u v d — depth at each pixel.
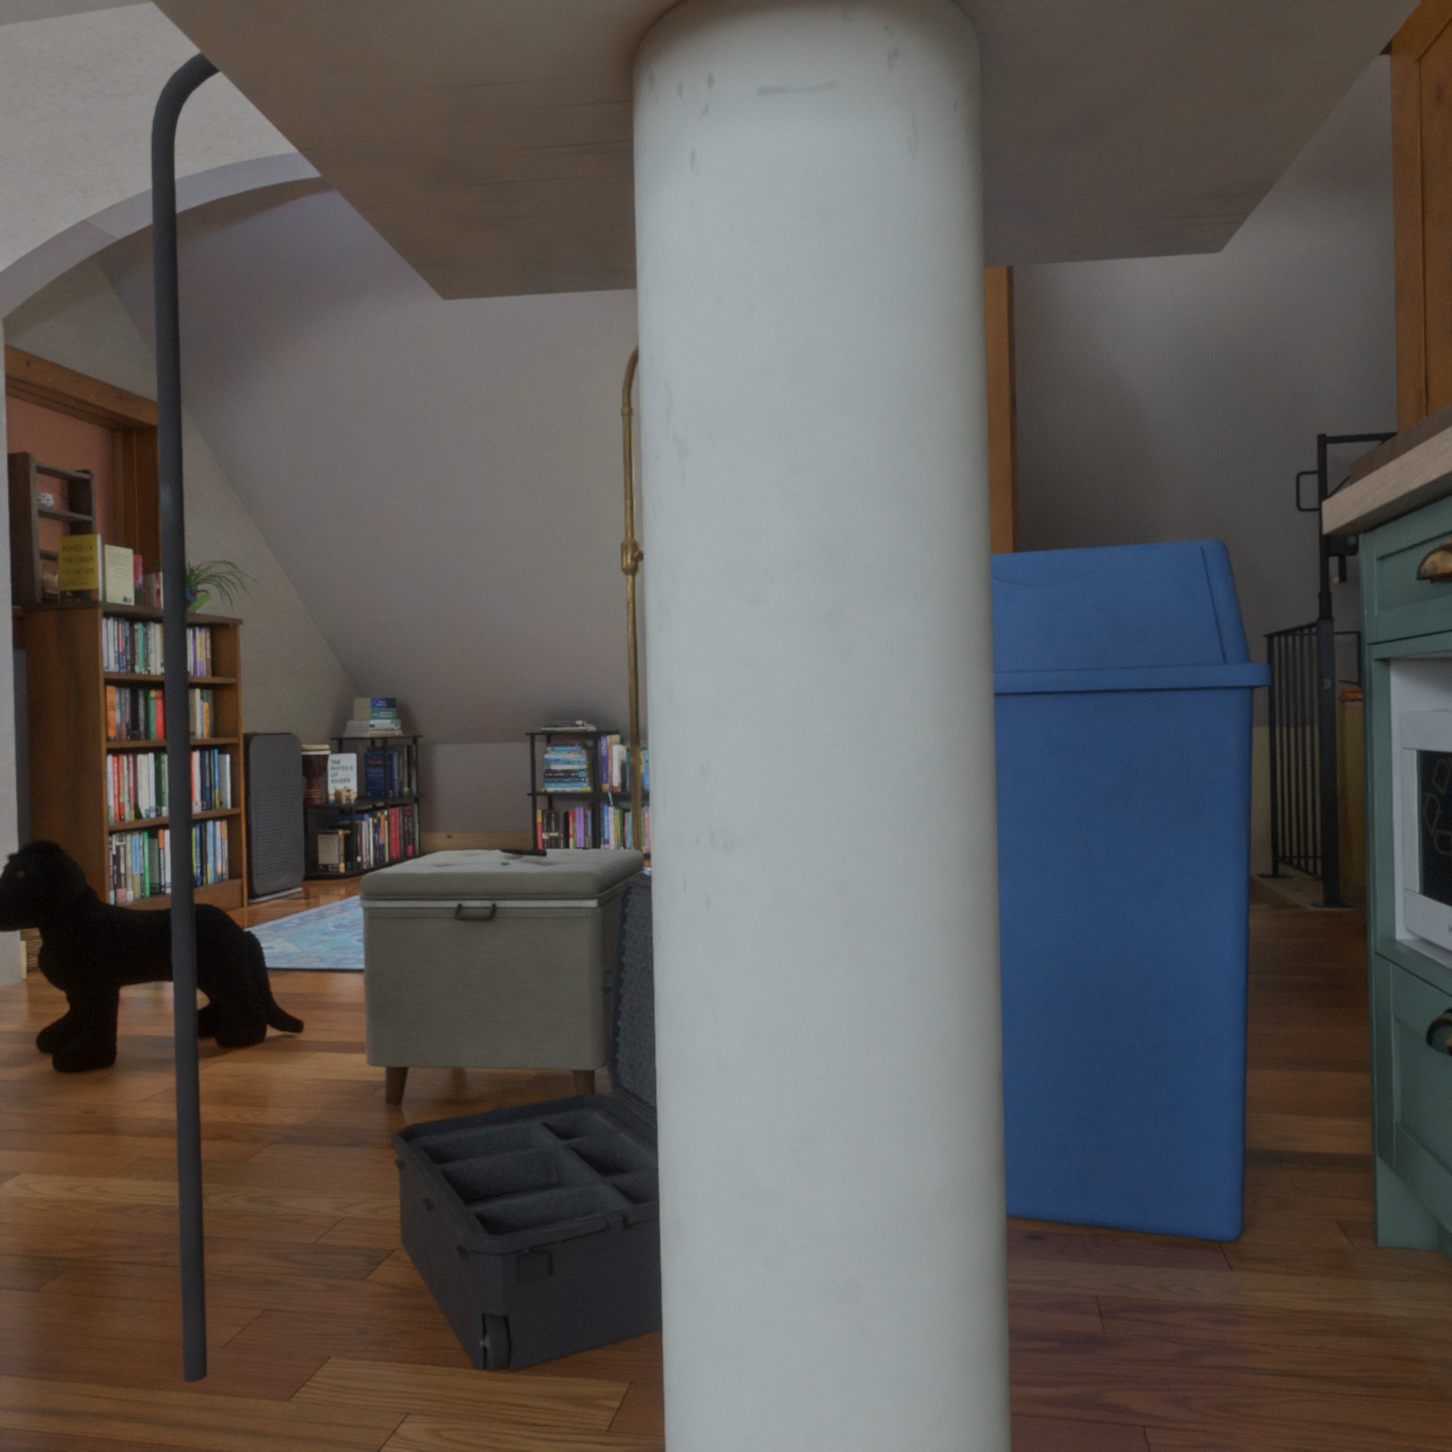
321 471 4.851
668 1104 0.337
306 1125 1.981
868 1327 0.307
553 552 5.067
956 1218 0.316
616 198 0.439
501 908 2.012
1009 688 1.490
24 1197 1.702
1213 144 0.408
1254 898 4.564
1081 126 0.393
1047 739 1.497
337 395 4.546
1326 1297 1.324
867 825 0.307
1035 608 1.501
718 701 0.315
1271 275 3.796
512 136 0.391
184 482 4.656
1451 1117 1.233
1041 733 1.499
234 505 4.974
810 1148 0.307
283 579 5.321
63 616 3.727
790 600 0.307
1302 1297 1.326
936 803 0.314
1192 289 3.860
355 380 4.484
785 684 0.307
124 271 4.223
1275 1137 1.819
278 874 4.670
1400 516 1.334
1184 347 4.022
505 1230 1.319
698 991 0.322
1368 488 1.297
